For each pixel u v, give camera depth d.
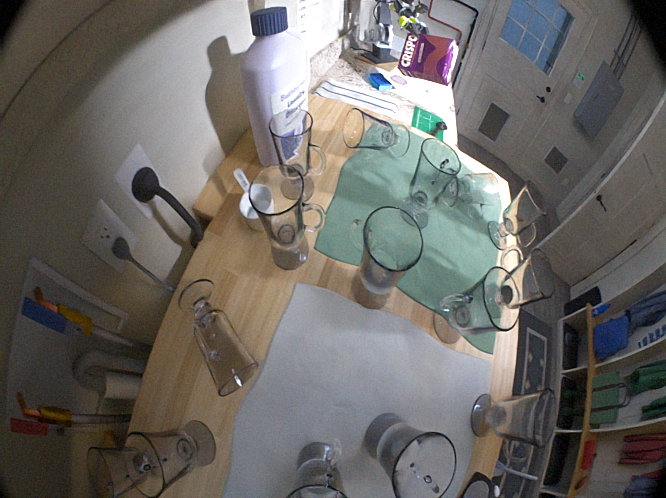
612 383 0.454
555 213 1.849
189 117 0.334
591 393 0.649
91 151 0.162
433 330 0.352
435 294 0.375
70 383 0.162
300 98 0.377
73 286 0.172
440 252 0.407
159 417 0.277
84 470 0.150
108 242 0.238
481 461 0.260
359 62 0.870
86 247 0.196
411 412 0.304
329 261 0.394
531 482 0.822
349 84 0.761
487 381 0.315
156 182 0.283
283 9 0.227
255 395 0.309
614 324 0.587
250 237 0.408
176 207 0.287
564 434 0.864
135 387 0.299
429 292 0.376
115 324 0.278
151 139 0.269
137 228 0.302
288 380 0.321
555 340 1.265
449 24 1.232
